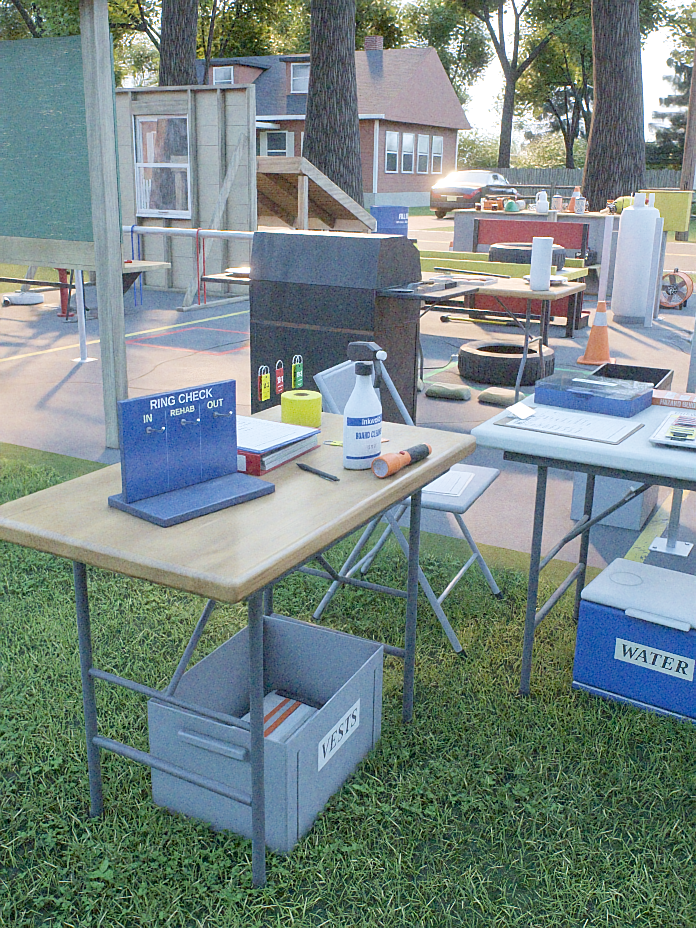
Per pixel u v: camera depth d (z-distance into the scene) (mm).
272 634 2356
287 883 1835
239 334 8028
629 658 2427
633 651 2416
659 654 2377
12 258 4824
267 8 47647
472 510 3907
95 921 1734
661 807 2077
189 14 13682
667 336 8315
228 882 1835
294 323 4270
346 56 15043
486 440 2295
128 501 1695
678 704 2381
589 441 2218
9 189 4712
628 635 2414
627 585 2493
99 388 5961
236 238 5887
